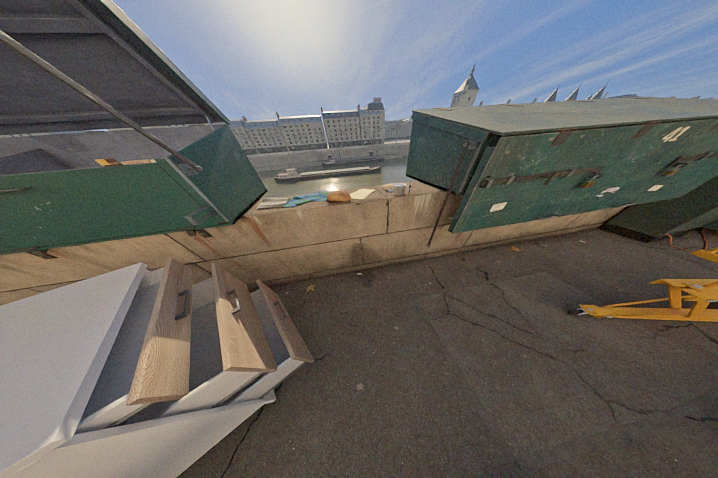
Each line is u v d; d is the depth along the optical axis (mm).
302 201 963
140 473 401
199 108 790
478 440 609
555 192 892
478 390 726
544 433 612
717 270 1188
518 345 865
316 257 1209
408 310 1080
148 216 645
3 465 213
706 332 858
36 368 311
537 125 638
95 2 446
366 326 1007
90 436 268
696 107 849
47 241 641
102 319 397
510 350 848
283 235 985
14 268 804
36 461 229
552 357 810
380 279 1332
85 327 381
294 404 727
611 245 1502
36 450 222
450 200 1039
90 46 533
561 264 1341
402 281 1299
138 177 542
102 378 370
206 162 678
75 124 806
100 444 280
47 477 253
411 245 1336
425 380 767
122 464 343
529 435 611
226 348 430
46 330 381
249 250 1023
